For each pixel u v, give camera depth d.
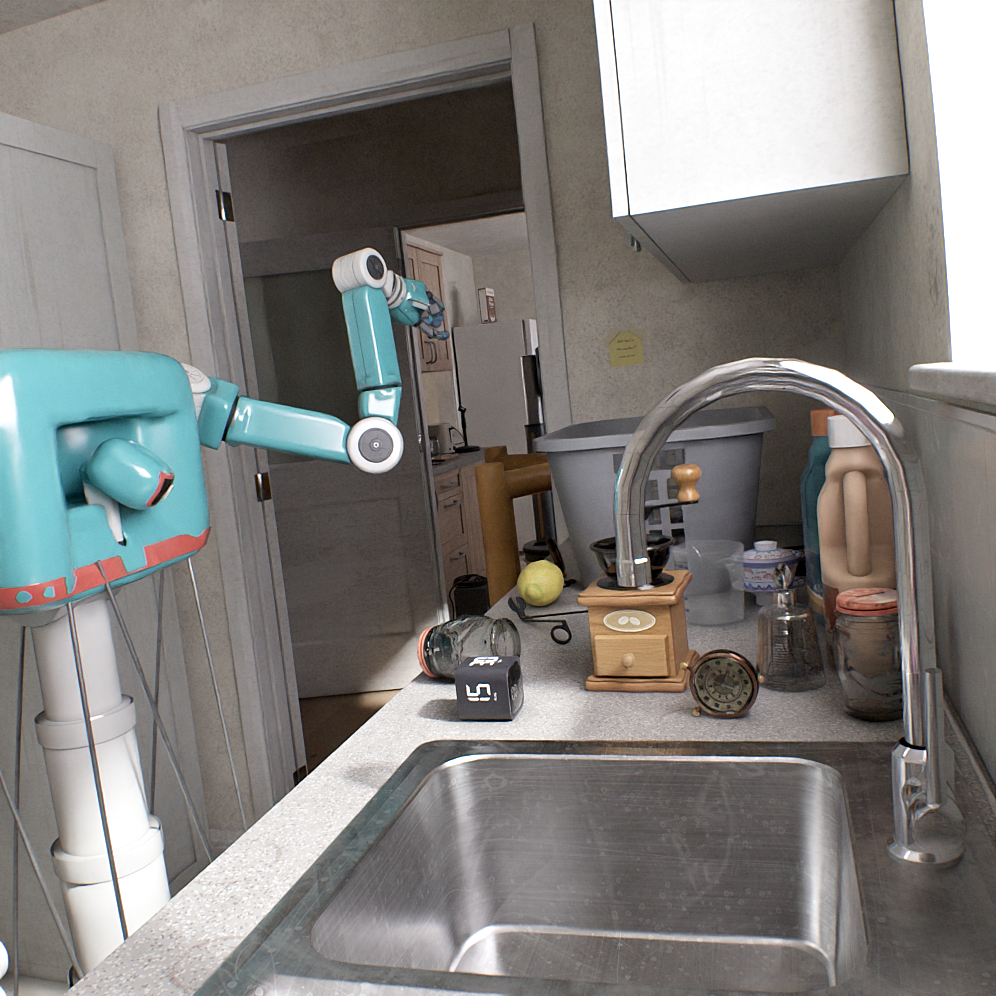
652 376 2.110
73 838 1.220
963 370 0.647
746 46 1.021
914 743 0.645
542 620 1.372
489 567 2.514
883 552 1.059
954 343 0.850
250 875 0.739
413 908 0.818
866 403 0.624
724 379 0.646
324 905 0.682
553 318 2.139
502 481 2.493
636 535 0.678
